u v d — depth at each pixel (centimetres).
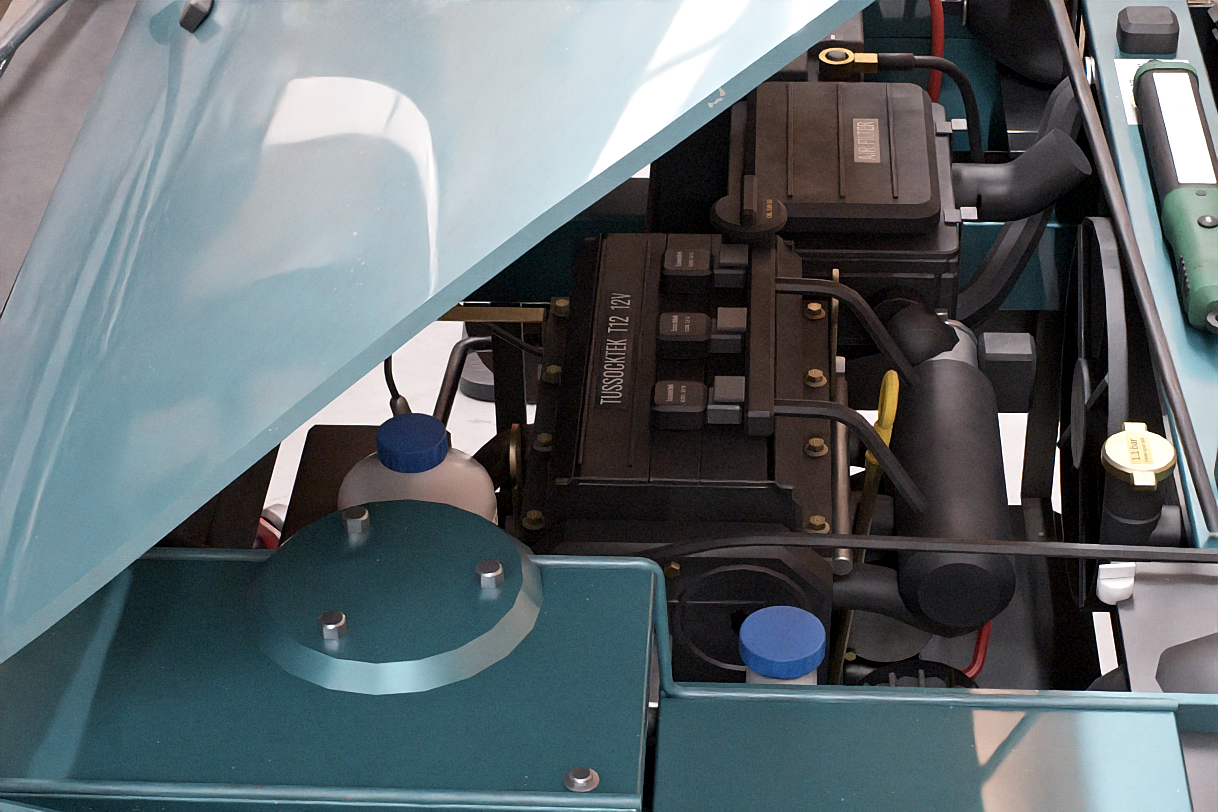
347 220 113.9
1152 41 212.8
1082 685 235.2
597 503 168.9
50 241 149.8
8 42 162.8
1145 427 166.4
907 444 186.5
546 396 185.1
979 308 212.9
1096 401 199.1
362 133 118.5
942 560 175.1
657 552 161.9
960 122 211.1
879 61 216.7
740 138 210.9
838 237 198.0
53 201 156.5
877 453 172.3
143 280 129.5
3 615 118.1
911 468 183.8
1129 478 162.7
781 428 172.5
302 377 109.0
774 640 150.6
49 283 143.4
